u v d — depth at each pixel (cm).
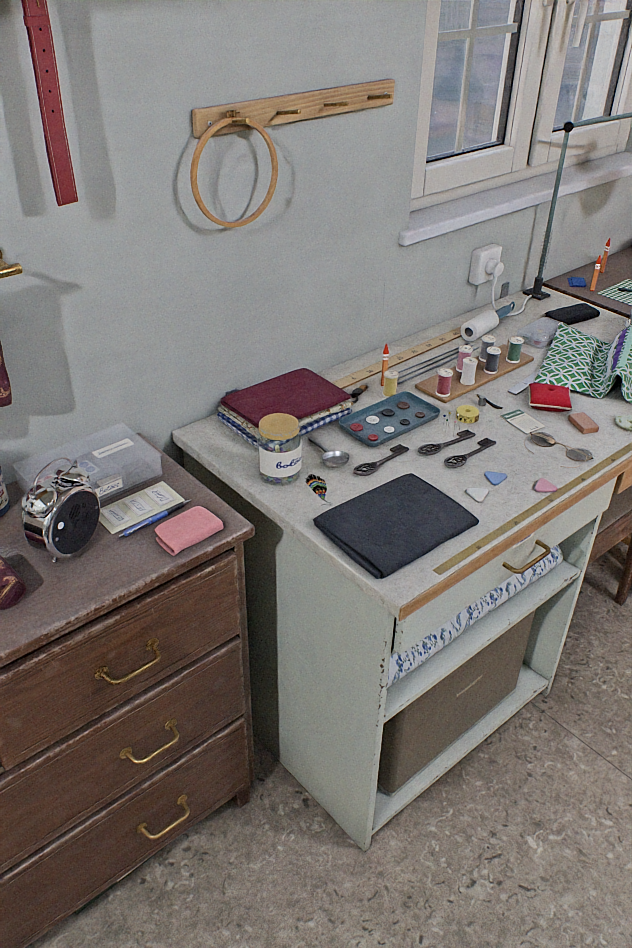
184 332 151.1
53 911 144.3
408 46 154.8
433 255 188.8
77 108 118.9
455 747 183.1
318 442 157.5
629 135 233.7
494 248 198.8
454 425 163.3
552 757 188.3
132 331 143.4
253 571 158.1
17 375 132.6
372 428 161.4
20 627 111.6
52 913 144.4
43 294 129.0
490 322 194.9
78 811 135.5
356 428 160.7
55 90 110.5
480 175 194.9
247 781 169.0
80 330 136.4
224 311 155.1
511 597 169.5
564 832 173.3
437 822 174.7
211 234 144.9
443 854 168.9
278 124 141.7
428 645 151.5
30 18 104.3
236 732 156.7
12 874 131.8
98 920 157.0
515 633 178.0
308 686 158.9
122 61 120.1
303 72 141.9
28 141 116.5
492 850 169.7
